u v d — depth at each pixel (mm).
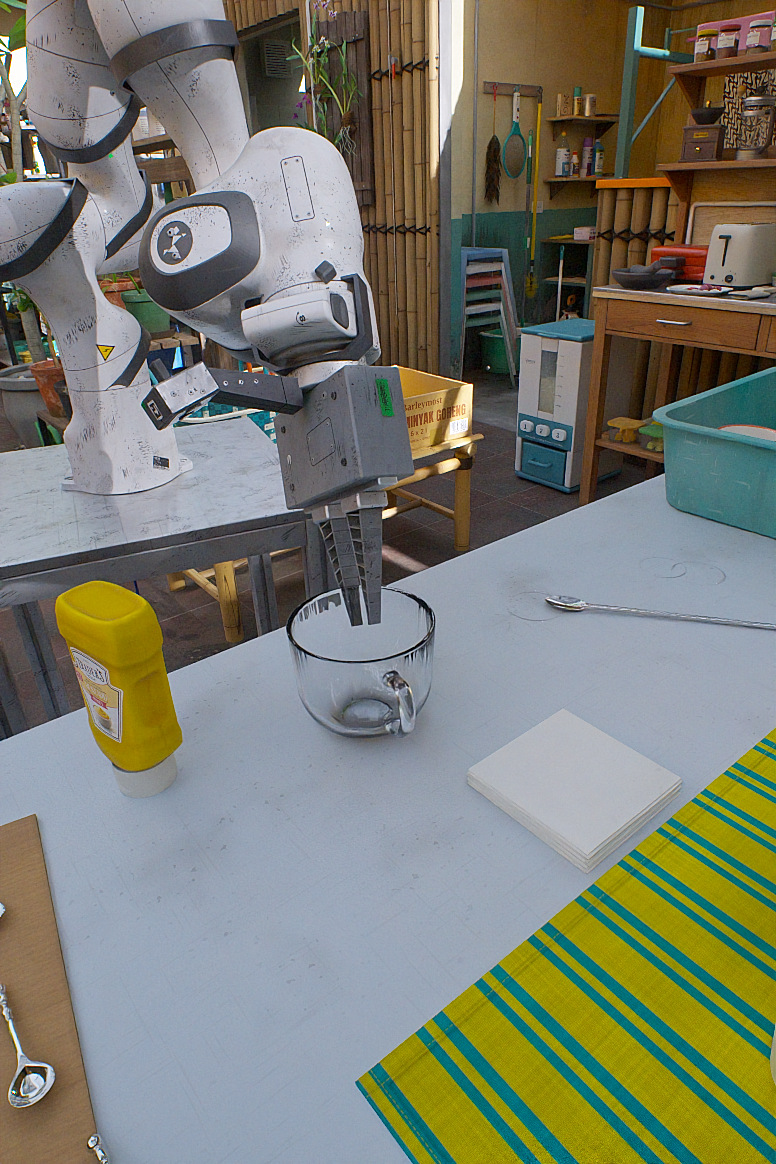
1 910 408
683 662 617
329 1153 306
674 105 5185
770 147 2313
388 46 3526
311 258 532
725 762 509
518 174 4601
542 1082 327
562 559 795
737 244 2213
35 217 818
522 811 458
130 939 401
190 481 1046
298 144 532
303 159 530
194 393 495
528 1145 304
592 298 3071
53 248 839
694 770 503
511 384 4627
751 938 386
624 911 404
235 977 379
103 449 989
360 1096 326
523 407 2956
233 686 608
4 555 845
